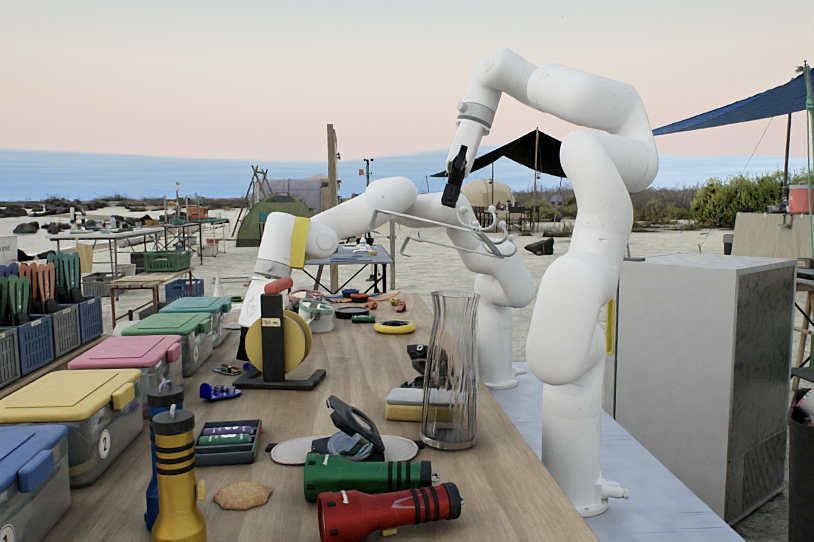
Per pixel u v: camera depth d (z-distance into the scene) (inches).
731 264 81.35
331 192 206.76
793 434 64.77
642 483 44.05
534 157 862.74
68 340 132.42
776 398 86.63
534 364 37.41
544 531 25.04
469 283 323.72
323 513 24.96
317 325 63.62
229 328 64.99
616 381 89.83
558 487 28.86
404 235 776.88
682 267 80.94
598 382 39.81
